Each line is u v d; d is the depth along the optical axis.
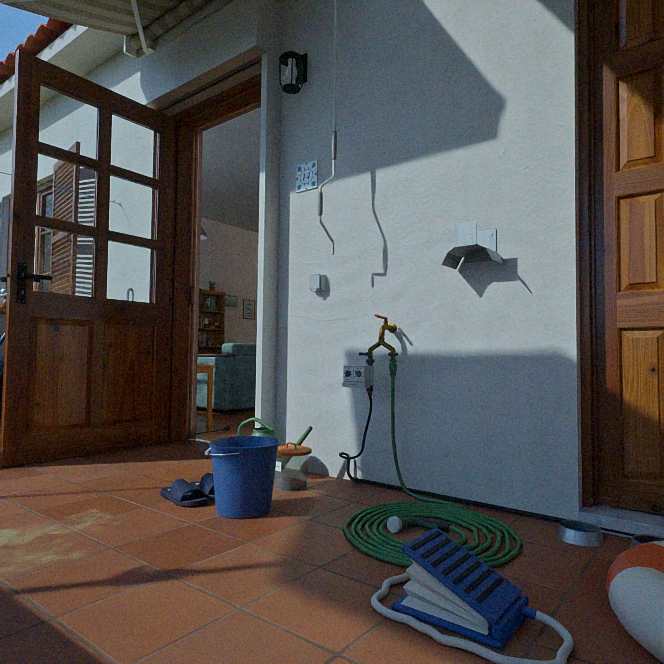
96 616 1.179
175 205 3.587
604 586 1.367
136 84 3.893
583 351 1.921
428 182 2.295
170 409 3.515
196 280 3.675
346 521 1.821
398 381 2.345
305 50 2.807
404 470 2.305
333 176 2.415
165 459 2.931
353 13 2.608
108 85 4.161
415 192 2.334
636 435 1.847
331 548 1.604
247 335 9.848
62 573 1.406
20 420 2.735
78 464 2.779
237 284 9.672
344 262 2.572
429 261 2.274
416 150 2.341
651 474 1.818
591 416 1.904
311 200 2.730
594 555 1.580
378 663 1.010
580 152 1.960
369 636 1.105
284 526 1.805
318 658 1.024
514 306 2.030
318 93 2.733
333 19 2.690
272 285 2.823
